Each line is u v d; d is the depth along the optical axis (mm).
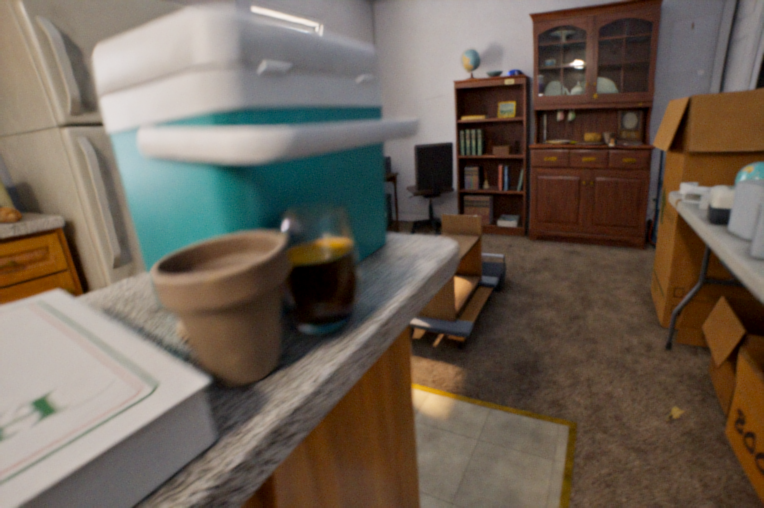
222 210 354
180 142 328
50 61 1199
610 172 3245
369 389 615
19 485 165
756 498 1110
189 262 324
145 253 436
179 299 251
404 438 754
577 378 1756
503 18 3698
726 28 2891
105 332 305
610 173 3247
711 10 2914
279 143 311
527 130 3714
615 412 1509
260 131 302
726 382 1431
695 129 1696
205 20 305
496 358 1979
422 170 3886
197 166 348
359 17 4101
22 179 1563
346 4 3864
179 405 220
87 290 1552
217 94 321
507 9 3654
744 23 2742
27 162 1483
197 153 323
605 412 1516
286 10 3093
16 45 1226
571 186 3444
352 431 575
